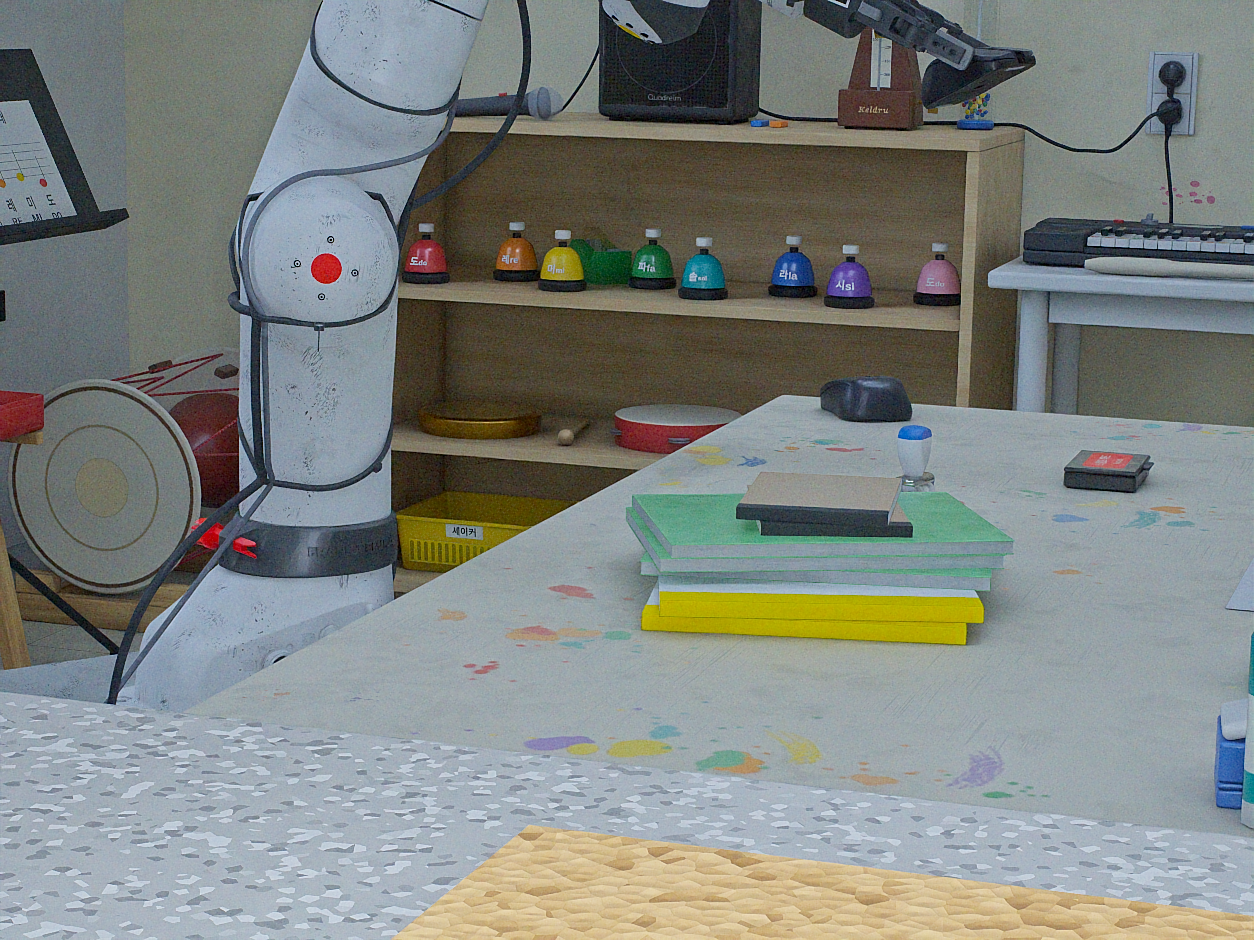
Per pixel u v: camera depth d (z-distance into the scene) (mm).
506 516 4332
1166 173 3983
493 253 4340
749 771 1355
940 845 372
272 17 4410
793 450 2312
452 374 4400
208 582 1881
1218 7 3918
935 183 4085
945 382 4133
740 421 2462
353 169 1824
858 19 2262
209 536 1893
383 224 1788
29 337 4286
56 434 4059
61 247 4360
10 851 362
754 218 4188
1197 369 4017
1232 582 1822
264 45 4423
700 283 3931
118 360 4570
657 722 1445
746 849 369
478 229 4341
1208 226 3802
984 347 3846
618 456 3967
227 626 1837
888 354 4155
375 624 1654
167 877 352
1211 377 4012
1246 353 3990
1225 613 1729
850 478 1834
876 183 4115
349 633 1629
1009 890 336
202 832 371
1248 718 1277
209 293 4534
